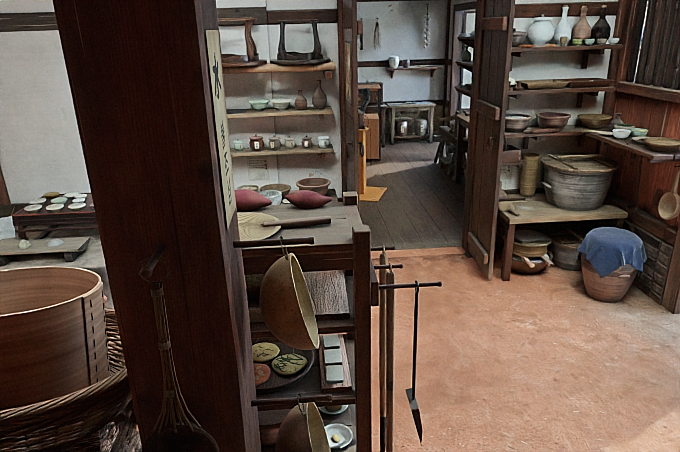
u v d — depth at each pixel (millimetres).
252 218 1418
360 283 1300
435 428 2440
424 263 4133
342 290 1484
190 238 798
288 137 3761
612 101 3917
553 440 2351
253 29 3569
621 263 3305
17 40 3484
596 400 2591
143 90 718
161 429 824
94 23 684
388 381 1589
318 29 3614
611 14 3712
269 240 907
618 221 3698
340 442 1572
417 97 8357
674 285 3295
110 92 715
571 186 3644
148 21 687
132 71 708
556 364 2871
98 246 3490
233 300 865
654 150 3100
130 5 679
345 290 1484
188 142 747
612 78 3857
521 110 3919
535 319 3312
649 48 3654
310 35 3624
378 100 7465
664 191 3434
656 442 2324
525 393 2654
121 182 761
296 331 879
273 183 3960
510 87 3602
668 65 3312
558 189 3718
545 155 4058
